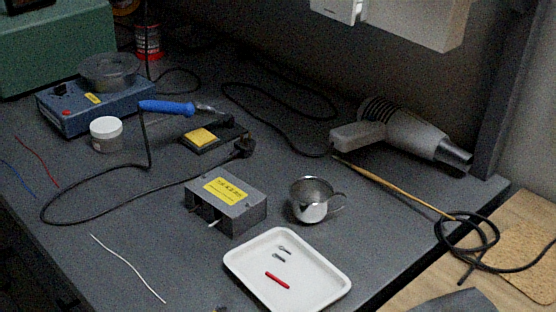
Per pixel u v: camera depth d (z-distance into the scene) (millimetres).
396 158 1140
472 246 942
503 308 836
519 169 1070
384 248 935
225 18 1573
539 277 882
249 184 1063
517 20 910
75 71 1352
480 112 1087
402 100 1220
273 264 898
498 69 970
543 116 992
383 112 1142
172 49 1520
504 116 997
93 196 1025
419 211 1011
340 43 1290
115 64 1227
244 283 843
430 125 1106
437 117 1168
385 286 871
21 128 1199
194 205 983
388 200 1034
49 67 1300
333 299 821
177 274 880
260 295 824
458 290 864
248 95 1329
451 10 766
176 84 1365
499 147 1048
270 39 1466
